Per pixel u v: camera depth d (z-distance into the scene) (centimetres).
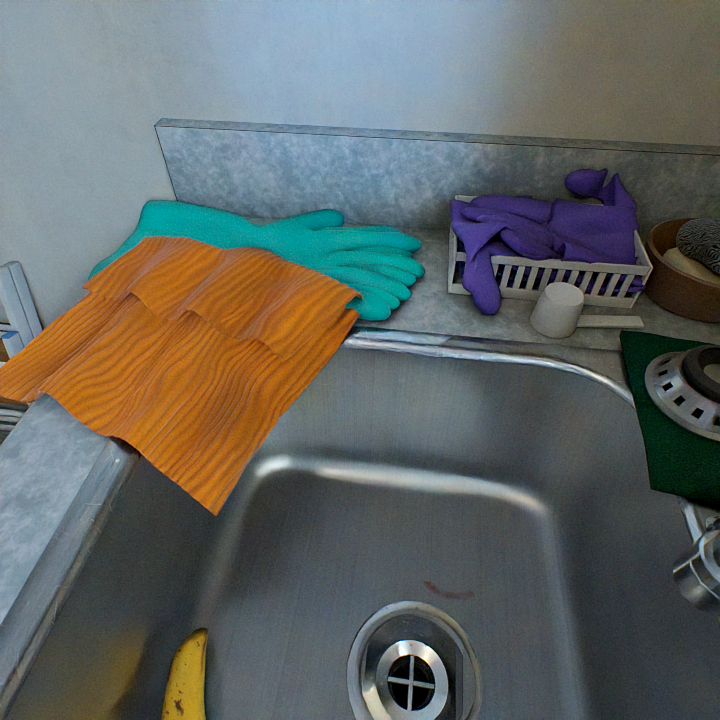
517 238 41.5
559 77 43.7
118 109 51.8
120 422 35.9
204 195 55.6
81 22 46.1
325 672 40.9
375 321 44.2
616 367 39.8
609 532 40.7
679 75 42.3
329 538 48.6
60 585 28.5
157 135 51.2
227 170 52.9
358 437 51.1
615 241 45.8
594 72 43.0
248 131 49.4
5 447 35.4
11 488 33.1
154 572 37.8
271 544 48.2
